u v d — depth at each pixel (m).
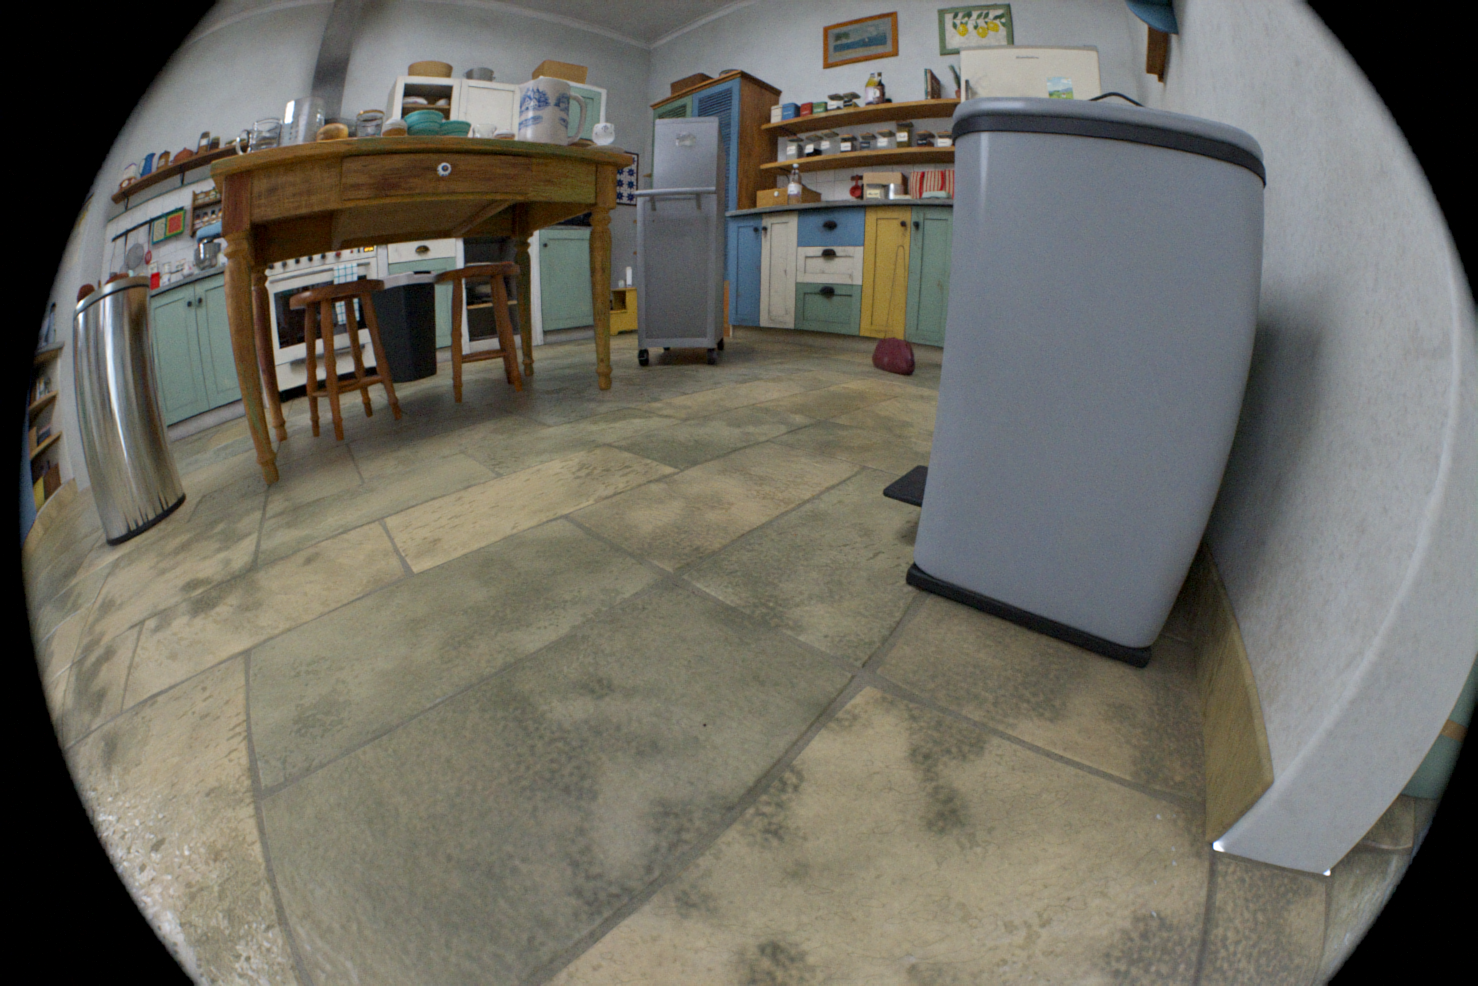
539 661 0.377
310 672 0.307
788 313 2.863
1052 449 0.360
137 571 0.347
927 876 0.215
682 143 1.566
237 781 0.178
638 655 0.395
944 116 2.208
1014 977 0.146
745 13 2.608
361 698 0.298
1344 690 0.114
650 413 1.180
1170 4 0.377
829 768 0.295
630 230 4.028
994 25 1.725
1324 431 0.193
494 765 0.272
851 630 0.435
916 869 0.220
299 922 0.116
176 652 0.256
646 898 0.204
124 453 0.390
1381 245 0.082
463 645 0.382
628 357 2.269
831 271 2.589
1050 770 0.273
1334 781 0.110
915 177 2.315
